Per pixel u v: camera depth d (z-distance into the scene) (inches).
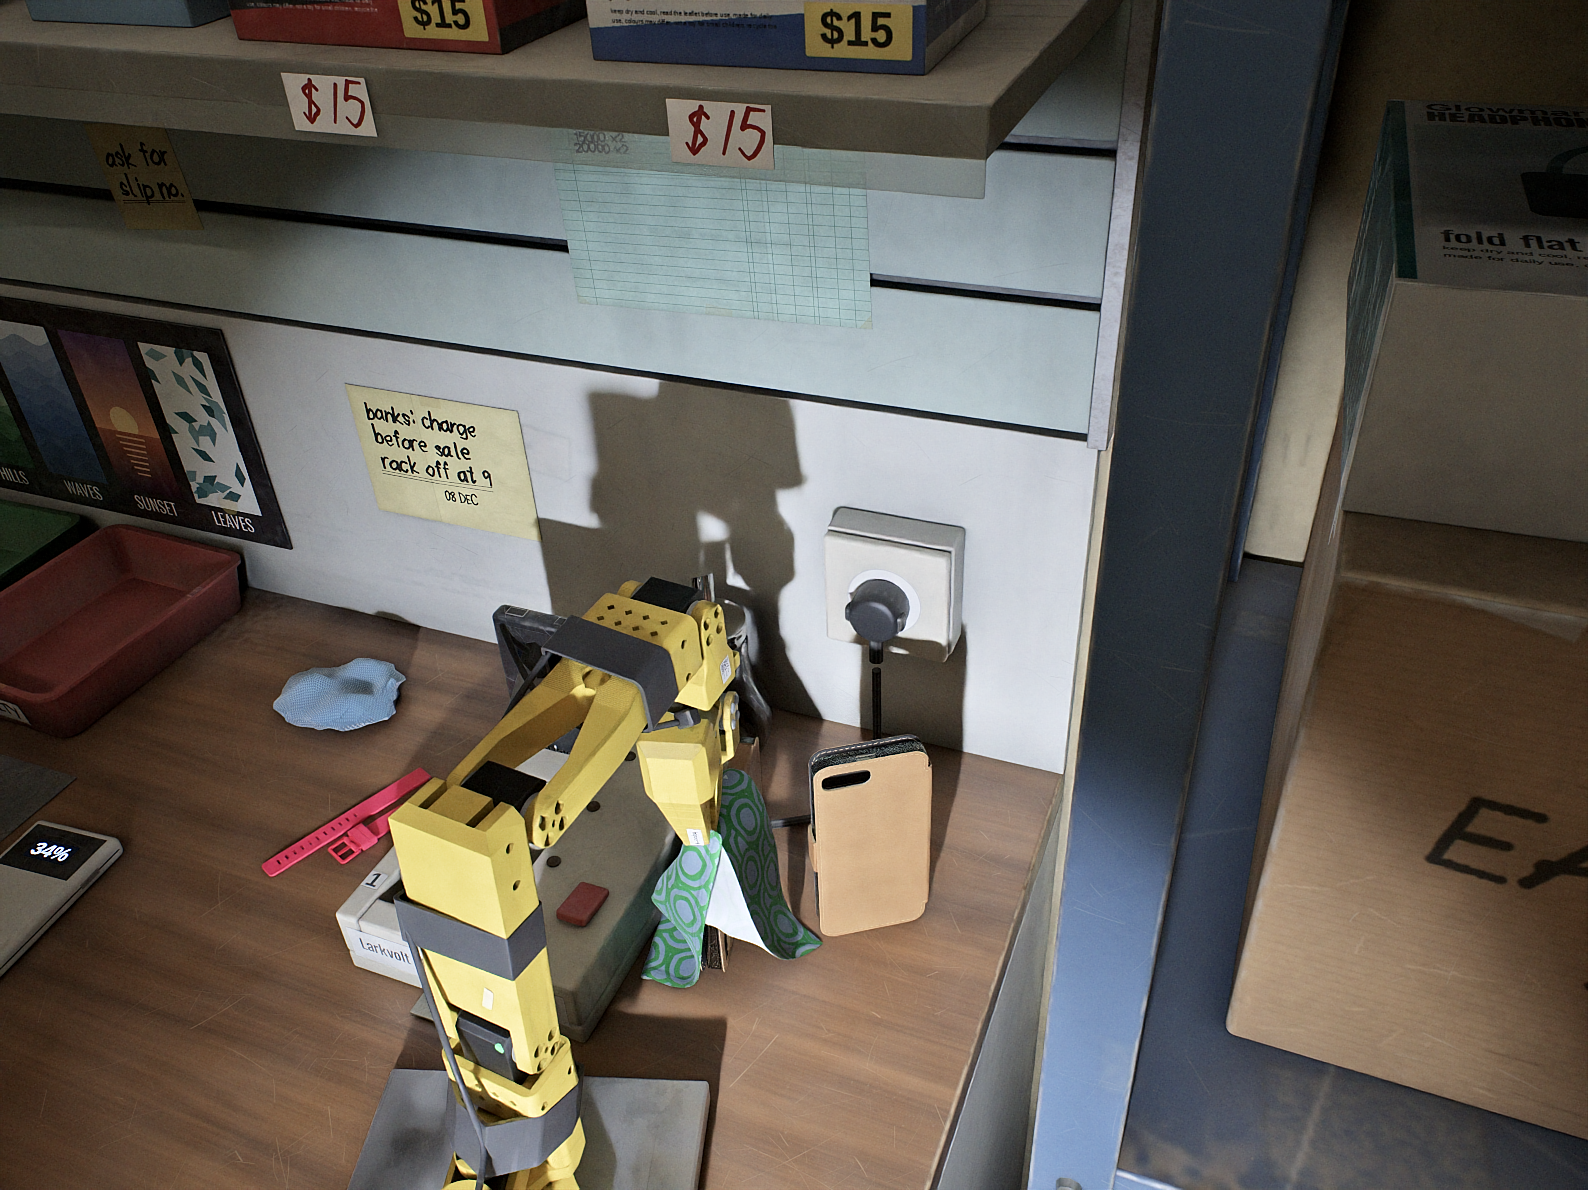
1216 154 9.98
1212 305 10.65
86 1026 30.23
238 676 40.84
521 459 36.60
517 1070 22.79
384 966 30.65
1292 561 29.98
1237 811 23.51
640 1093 27.37
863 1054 28.69
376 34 20.21
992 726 35.60
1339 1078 19.05
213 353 38.82
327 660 41.32
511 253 32.48
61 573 43.36
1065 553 31.54
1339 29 22.48
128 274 38.13
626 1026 29.55
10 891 32.95
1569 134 17.86
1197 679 12.78
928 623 32.49
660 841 31.55
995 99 16.52
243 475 41.47
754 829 31.14
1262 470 29.00
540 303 33.01
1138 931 15.07
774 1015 29.62
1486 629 14.37
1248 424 11.11
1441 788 15.74
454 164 31.63
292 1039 29.67
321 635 42.44
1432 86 23.61
